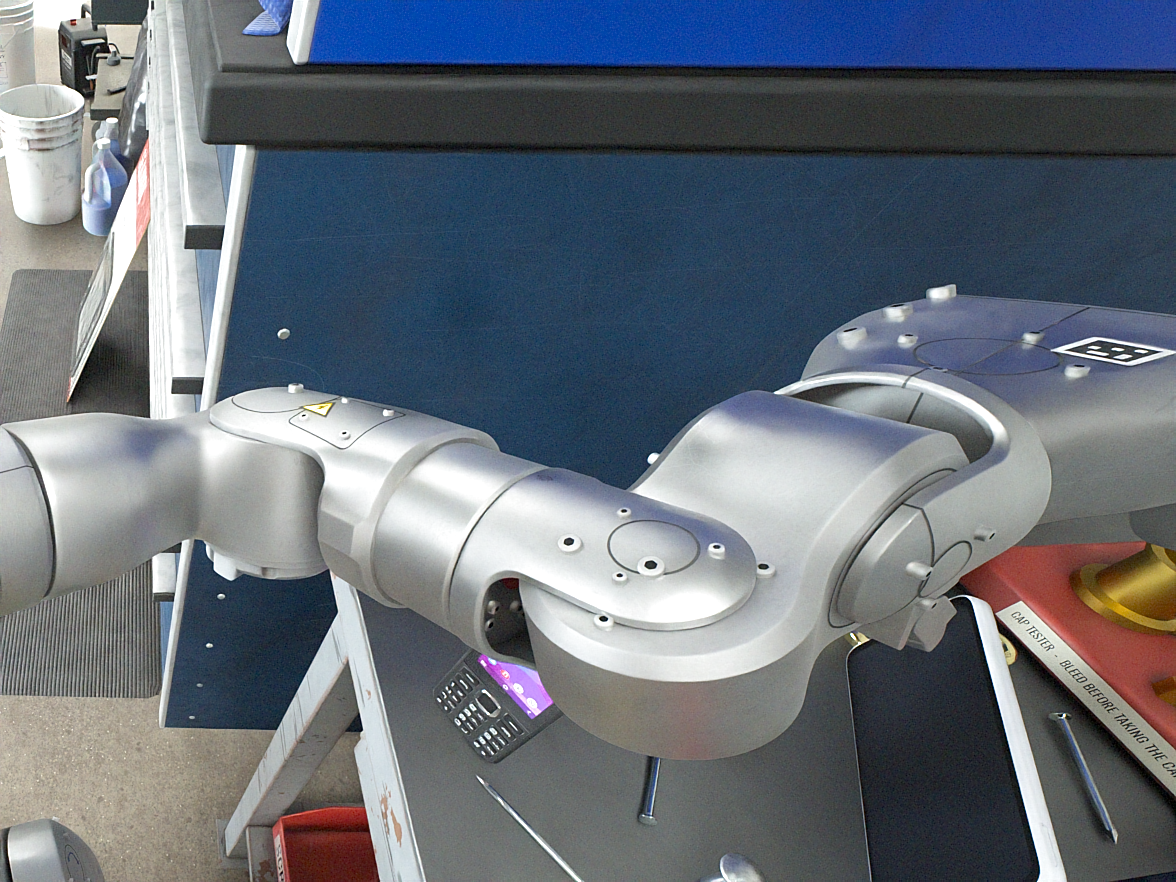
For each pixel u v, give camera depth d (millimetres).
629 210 410
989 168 386
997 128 366
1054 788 374
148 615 1435
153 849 1156
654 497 175
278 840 924
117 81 2849
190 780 1228
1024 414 163
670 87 355
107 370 1939
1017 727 316
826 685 412
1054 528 488
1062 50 340
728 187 398
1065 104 356
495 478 194
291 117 370
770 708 151
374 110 366
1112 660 390
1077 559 435
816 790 374
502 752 366
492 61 350
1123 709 380
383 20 337
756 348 486
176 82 649
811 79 354
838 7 329
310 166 394
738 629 145
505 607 209
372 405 248
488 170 393
